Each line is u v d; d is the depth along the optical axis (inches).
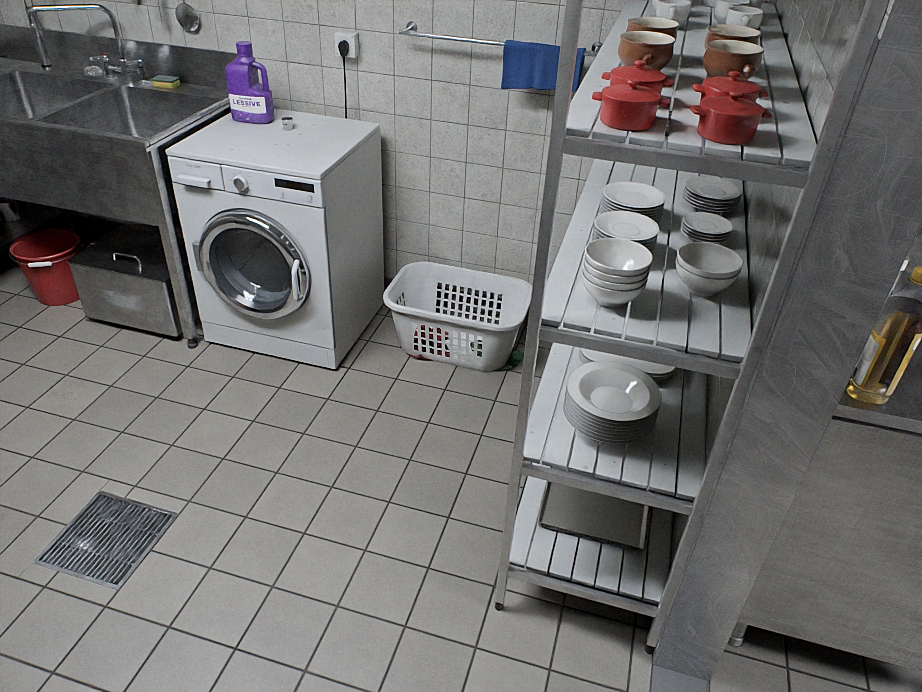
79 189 106.53
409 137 115.03
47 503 91.57
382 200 122.98
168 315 116.55
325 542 88.26
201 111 107.56
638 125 49.04
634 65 57.09
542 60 98.29
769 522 61.23
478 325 109.13
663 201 71.02
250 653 76.34
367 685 73.93
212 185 101.19
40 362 114.51
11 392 108.47
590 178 82.50
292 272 101.51
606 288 57.91
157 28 117.18
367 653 76.76
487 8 100.70
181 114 118.51
